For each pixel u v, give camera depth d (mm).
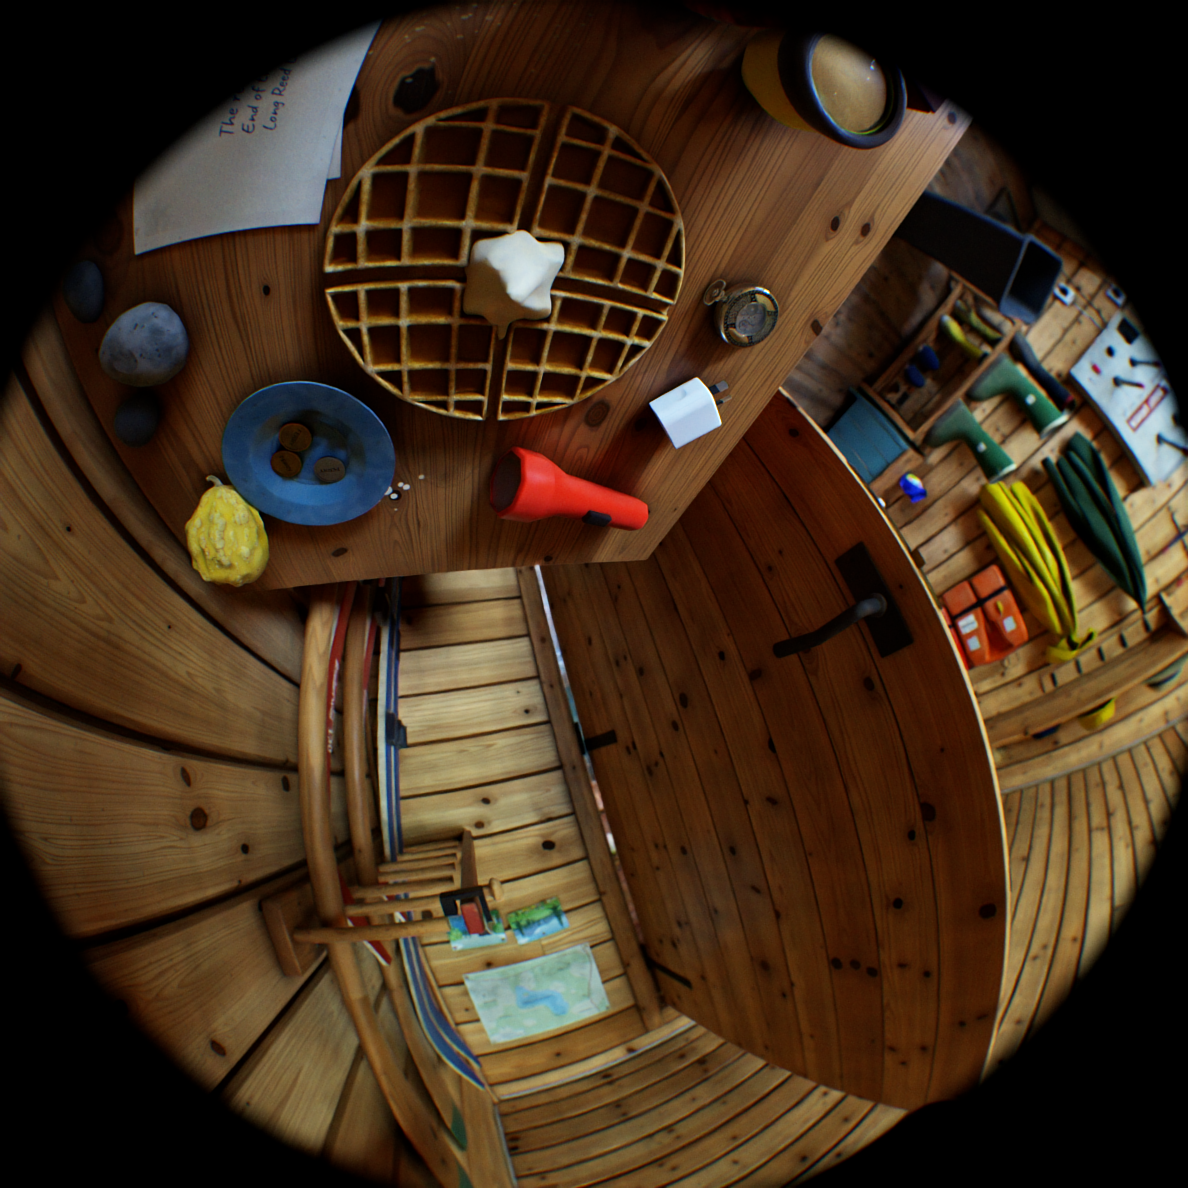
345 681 516
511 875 751
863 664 320
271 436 146
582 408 219
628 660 762
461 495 261
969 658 1027
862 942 245
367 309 107
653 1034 553
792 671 409
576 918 732
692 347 188
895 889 234
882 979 193
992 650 942
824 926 305
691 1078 353
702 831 557
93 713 72
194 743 177
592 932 719
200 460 133
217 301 68
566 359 170
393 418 181
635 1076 405
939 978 127
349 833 490
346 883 354
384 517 253
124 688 105
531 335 151
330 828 288
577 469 272
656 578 658
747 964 410
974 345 670
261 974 114
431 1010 407
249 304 81
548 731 982
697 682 573
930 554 1264
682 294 152
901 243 508
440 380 160
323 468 183
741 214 104
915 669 264
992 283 284
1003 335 558
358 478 198
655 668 677
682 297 154
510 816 832
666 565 630
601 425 237
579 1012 568
